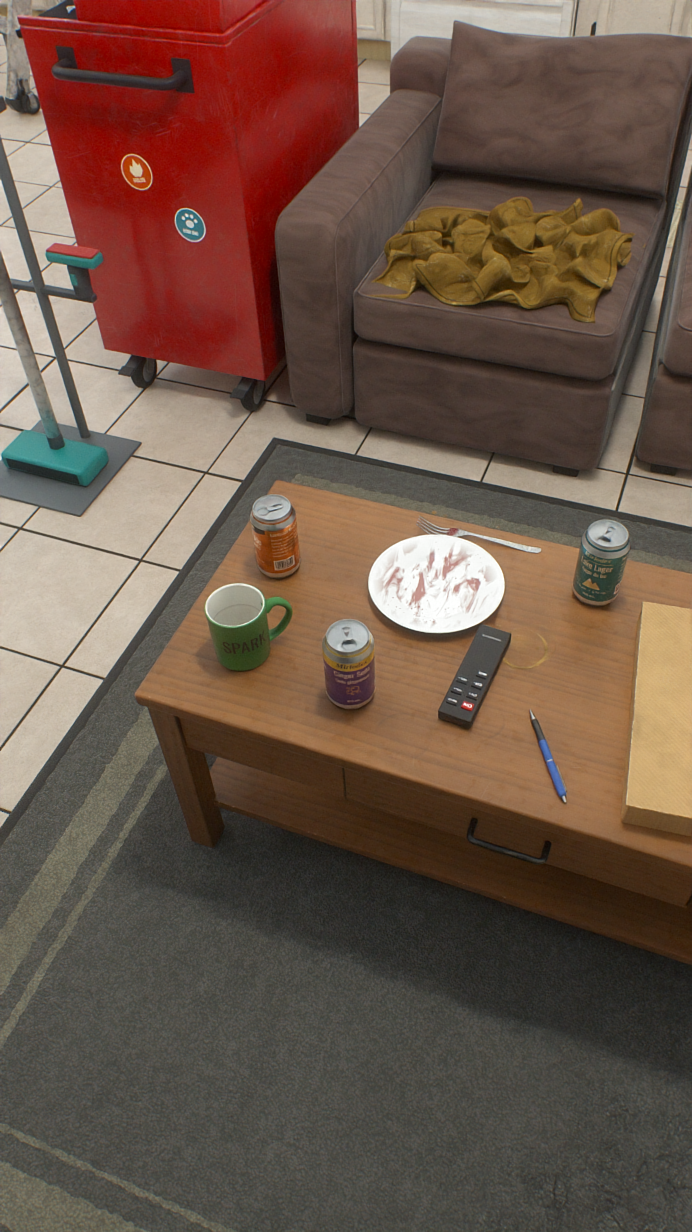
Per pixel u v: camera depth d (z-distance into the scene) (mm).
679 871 1090
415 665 1282
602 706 1226
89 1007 1404
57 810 1632
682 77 2064
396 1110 1296
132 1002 1406
